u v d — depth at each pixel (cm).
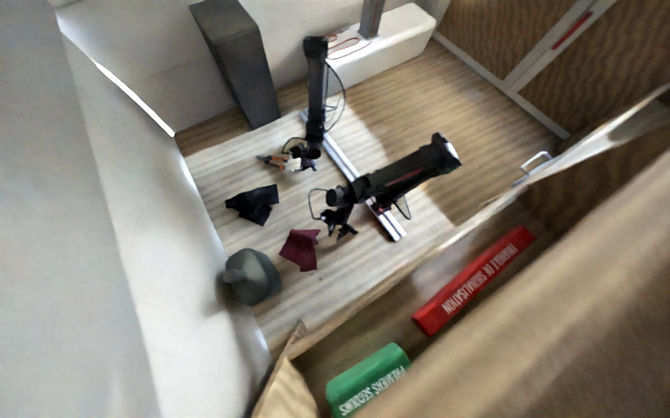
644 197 17.0
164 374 30.7
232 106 108.8
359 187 54.2
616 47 74.5
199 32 76.3
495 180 91.9
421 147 46.8
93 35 63.1
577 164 41.7
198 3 69.1
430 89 111.7
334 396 35.6
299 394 34.9
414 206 87.1
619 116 62.8
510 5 91.9
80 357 20.7
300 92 110.0
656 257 12.0
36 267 21.4
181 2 67.3
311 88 62.6
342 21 102.9
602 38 76.1
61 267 23.5
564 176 44.5
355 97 109.1
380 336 43.8
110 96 62.5
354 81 107.7
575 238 17.5
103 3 58.8
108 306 26.0
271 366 64.1
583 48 80.9
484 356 12.0
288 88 111.0
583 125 91.2
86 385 20.0
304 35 98.5
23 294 19.4
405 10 106.9
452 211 86.4
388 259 79.1
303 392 37.0
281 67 105.7
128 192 45.8
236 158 94.8
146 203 49.8
